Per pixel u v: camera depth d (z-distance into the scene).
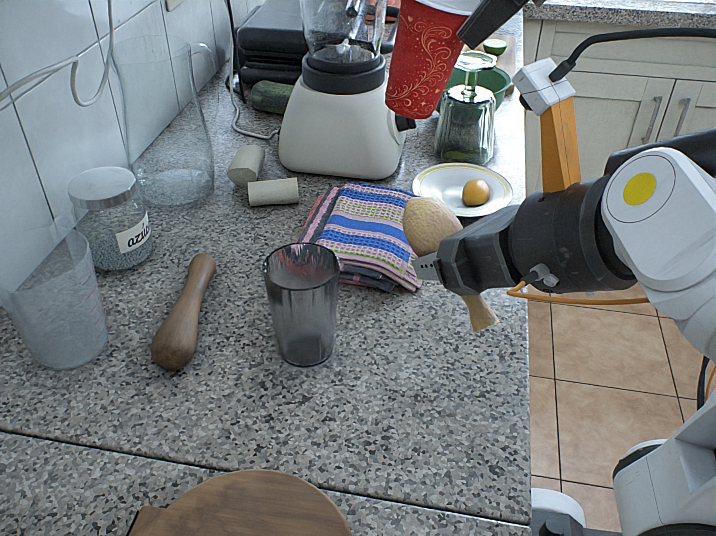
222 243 0.869
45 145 0.811
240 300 0.780
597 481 1.611
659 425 1.744
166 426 0.636
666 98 1.805
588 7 1.665
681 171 0.401
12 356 0.708
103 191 0.763
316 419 0.643
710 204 0.377
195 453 0.612
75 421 0.640
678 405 1.797
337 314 0.762
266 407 0.654
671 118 1.837
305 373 0.690
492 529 0.553
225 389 0.673
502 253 0.541
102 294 0.788
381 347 0.720
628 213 0.422
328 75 0.915
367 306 0.773
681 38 1.703
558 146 0.493
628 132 1.894
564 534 1.277
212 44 1.279
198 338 0.730
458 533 0.551
